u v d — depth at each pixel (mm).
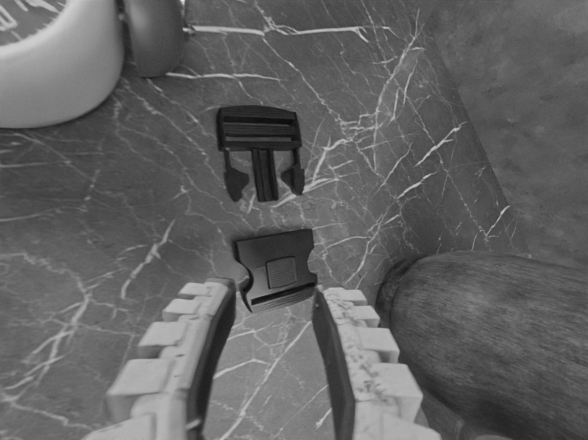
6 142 123
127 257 145
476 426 151
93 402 137
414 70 255
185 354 67
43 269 129
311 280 185
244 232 176
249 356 176
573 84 218
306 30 199
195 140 162
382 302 217
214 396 166
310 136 200
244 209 176
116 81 135
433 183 266
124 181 145
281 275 173
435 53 270
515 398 128
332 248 208
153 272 151
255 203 179
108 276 141
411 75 253
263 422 180
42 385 128
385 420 54
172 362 64
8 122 109
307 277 183
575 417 109
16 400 124
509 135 279
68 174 134
